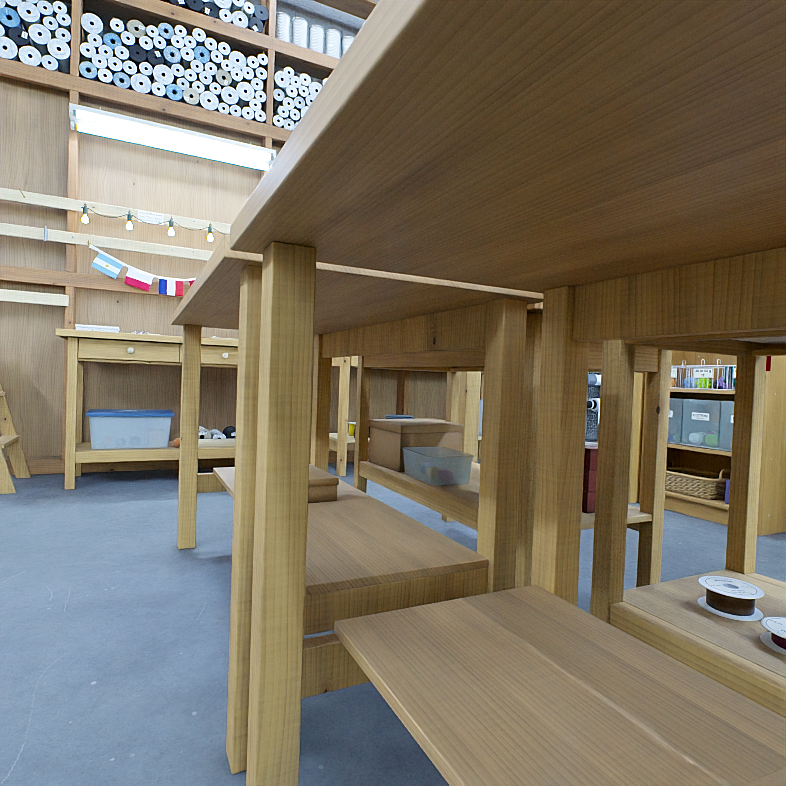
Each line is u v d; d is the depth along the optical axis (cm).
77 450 283.1
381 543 114.7
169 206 350.5
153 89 330.2
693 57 27.0
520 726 55.1
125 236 339.6
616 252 66.4
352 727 96.7
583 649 71.8
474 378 261.2
